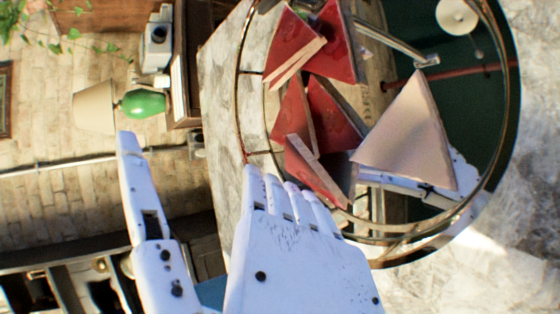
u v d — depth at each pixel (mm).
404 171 168
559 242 85
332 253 120
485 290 133
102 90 722
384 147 178
